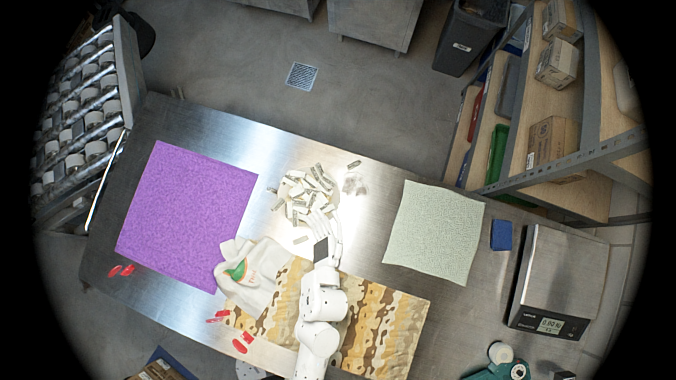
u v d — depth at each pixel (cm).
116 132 107.5
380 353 81.8
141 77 129.1
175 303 85.1
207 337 83.3
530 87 97.5
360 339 82.6
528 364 76.5
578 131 81.1
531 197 91.7
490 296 84.1
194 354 165.7
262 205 89.8
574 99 96.7
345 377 80.9
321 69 195.7
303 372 61.0
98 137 109.6
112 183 91.9
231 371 163.9
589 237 86.3
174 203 89.9
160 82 196.9
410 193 89.6
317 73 195.2
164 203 90.0
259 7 205.9
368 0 147.2
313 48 198.7
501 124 129.2
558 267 77.7
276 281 85.8
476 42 152.6
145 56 200.6
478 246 86.7
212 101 193.2
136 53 132.0
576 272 77.3
